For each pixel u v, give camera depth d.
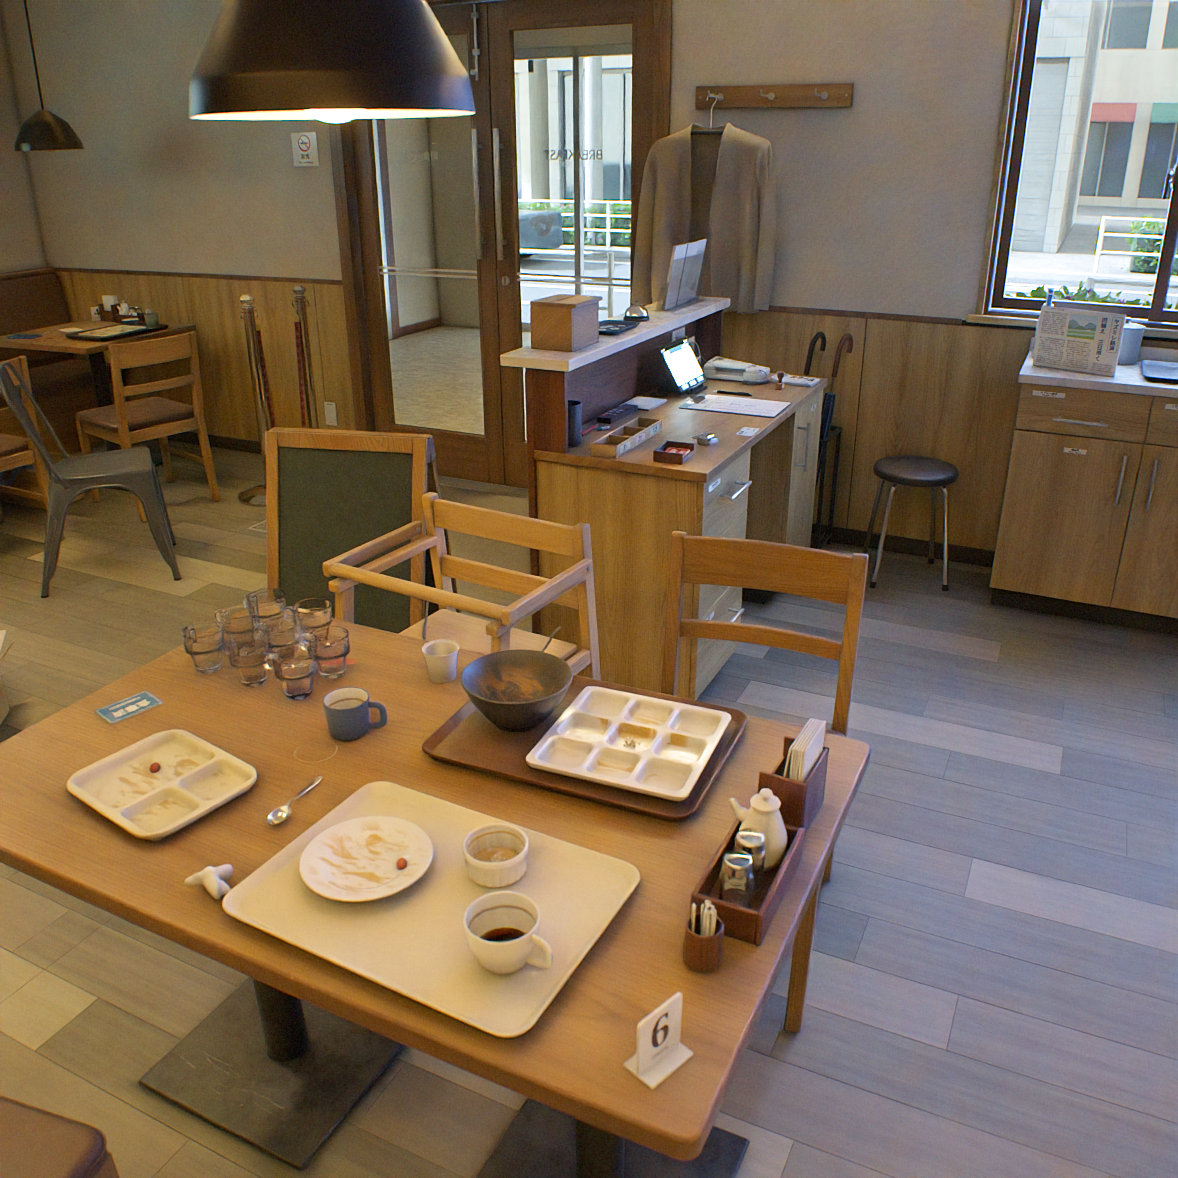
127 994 1.994
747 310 3.917
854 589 2.005
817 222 3.820
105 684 3.168
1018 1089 1.776
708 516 2.726
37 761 1.475
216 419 5.598
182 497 4.867
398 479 2.624
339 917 1.166
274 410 5.382
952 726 2.913
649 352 3.446
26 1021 1.925
